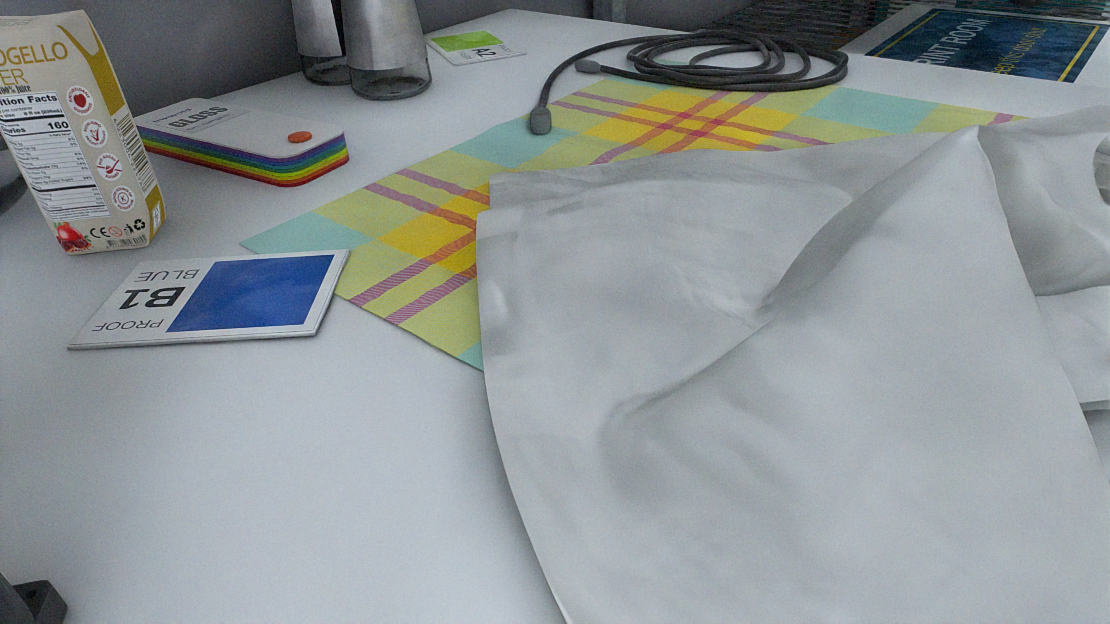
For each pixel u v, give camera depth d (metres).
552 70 0.569
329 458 0.227
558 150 0.425
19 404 0.257
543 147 0.430
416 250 0.335
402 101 0.522
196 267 0.326
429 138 0.457
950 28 0.973
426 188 0.392
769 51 0.585
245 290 0.307
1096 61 0.826
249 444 0.234
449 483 0.216
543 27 0.690
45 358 0.279
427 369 0.262
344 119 0.495
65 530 0.208
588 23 0.695
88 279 0.328
